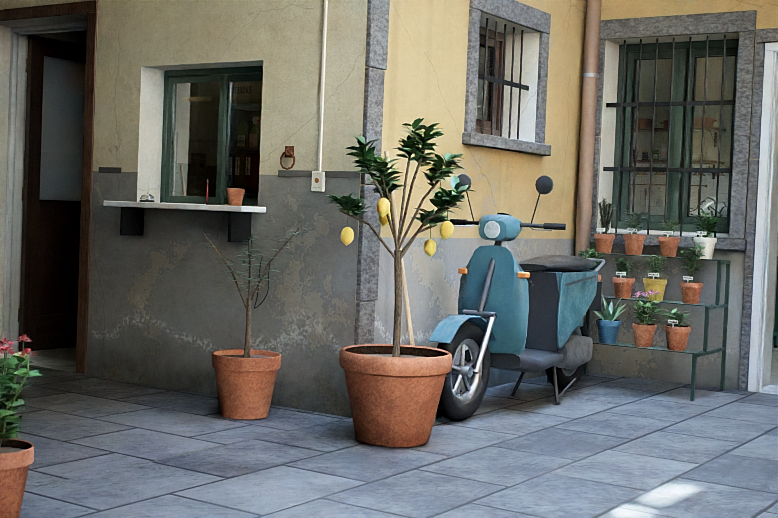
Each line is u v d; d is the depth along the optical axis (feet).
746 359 23.419
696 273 24.078
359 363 16.213
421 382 16.232
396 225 18.697
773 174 23.409
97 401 19.191
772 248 24.152
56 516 12.132
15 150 24.426
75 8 22.176
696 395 22.599
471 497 13.671
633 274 24.856
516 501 13.561
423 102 19.974
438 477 14.652
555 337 20.547
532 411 19.916
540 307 20.711
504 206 22.683
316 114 18.983
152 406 18.946
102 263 21.862
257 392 18.023
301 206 19.167
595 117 25.042
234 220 19.406
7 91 24.342
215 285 20.250
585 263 21.349
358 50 18.502
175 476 14.130
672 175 25.203
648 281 22.987
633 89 25.765
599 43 25.189
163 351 20.969
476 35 21.237
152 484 13.676
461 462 15.588
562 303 20.511
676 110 25.080
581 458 16.172
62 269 25.618
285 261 19.363
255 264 18.075
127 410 18.466
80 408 18.478
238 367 17.851
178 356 20.759
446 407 18.222
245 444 16.203
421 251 20.174
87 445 15.711
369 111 18.443
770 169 23.348
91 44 21.933
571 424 18.829
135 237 21.362
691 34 24.042
